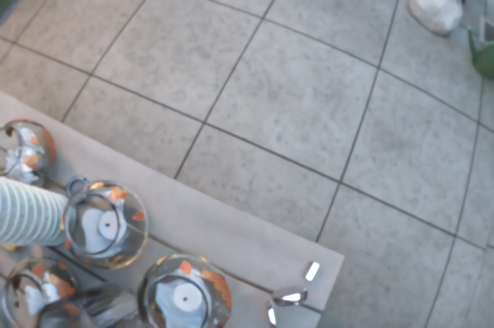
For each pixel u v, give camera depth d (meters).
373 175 1.229
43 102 1.241
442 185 1.234
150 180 0.432
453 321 1.092
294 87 1.305
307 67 1.332
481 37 1.455
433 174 1.244
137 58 1.308
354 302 1.106
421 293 1.121
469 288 1.128
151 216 0.420
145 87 1.274
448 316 1.098
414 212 1.201
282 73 1.318
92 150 0.438
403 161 1.250
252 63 1.323
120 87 1.273
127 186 0.393
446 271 1.144
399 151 1.260
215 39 1.345
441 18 1.320
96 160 0.435
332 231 1.168
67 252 0.400
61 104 1.243
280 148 1.238
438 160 1.260
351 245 1.158
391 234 1.174
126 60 1.303
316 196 1.199
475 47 1.304
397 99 1.319
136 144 1.215
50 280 0.326
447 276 1.139
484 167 1.265
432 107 1.322
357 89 1.320
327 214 1.185
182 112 1.256
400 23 1.433
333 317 1.090
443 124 1.304
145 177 0.433
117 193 0.357
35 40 1.320
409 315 1.098
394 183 1.226
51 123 0.445
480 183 1.245
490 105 1.352
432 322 1.091
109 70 1.289
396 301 1.111
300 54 1.347
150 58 1.310
